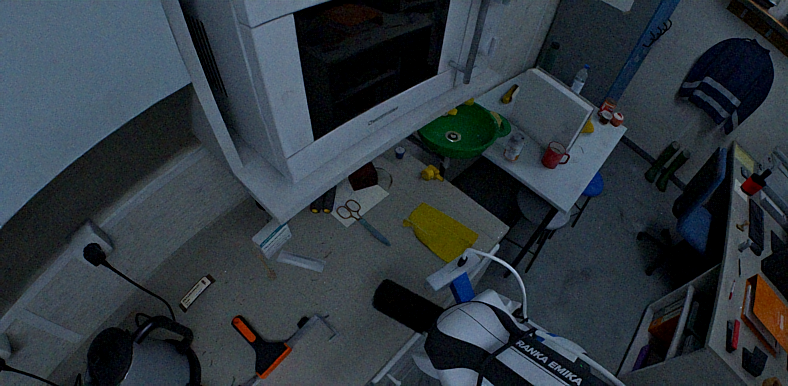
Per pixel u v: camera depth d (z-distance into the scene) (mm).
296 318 736
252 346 664
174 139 533
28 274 378
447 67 479
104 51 168
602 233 2183
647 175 2550
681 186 2609
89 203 441
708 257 1674
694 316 1448
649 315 1873
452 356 309
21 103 130
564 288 1931
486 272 1900
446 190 968
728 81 1687
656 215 2386
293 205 402
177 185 607
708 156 2245
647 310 1887
